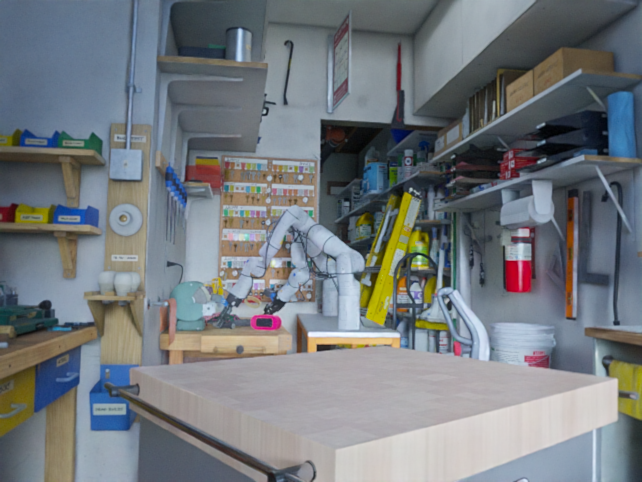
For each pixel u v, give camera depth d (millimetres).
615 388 1021
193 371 1046
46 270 1880
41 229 1732
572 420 909
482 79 2947
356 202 5880
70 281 1890
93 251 1908
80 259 1900
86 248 1905
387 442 629
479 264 3486
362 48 3609
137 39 1982
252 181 3426
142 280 1911
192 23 2345
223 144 3247
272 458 671
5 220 1717
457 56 2903
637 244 2086
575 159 2061
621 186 2156
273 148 3470
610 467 1842
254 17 2285
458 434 713
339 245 2431
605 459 1841
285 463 649
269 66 3503
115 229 1890
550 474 894
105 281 1762
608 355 1864
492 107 2839
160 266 2273
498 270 3227
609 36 2272
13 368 1140
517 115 2579
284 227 2587
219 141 3176
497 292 3231
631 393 1035
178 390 891
